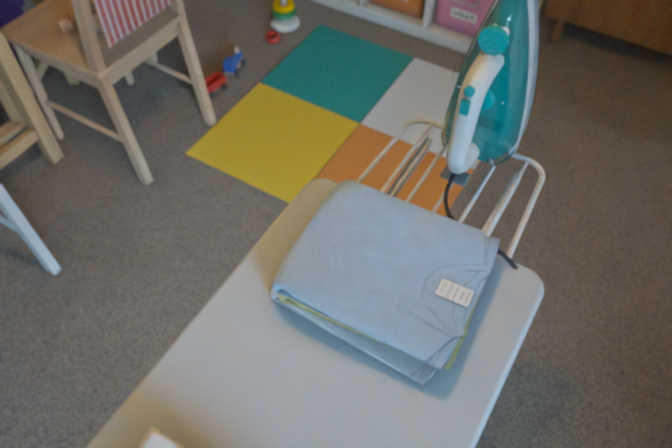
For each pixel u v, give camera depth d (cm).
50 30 186.4
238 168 212.2
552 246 192.7
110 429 66.8
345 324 69.7
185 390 69.6
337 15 268.7
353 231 77.1
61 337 173.1
